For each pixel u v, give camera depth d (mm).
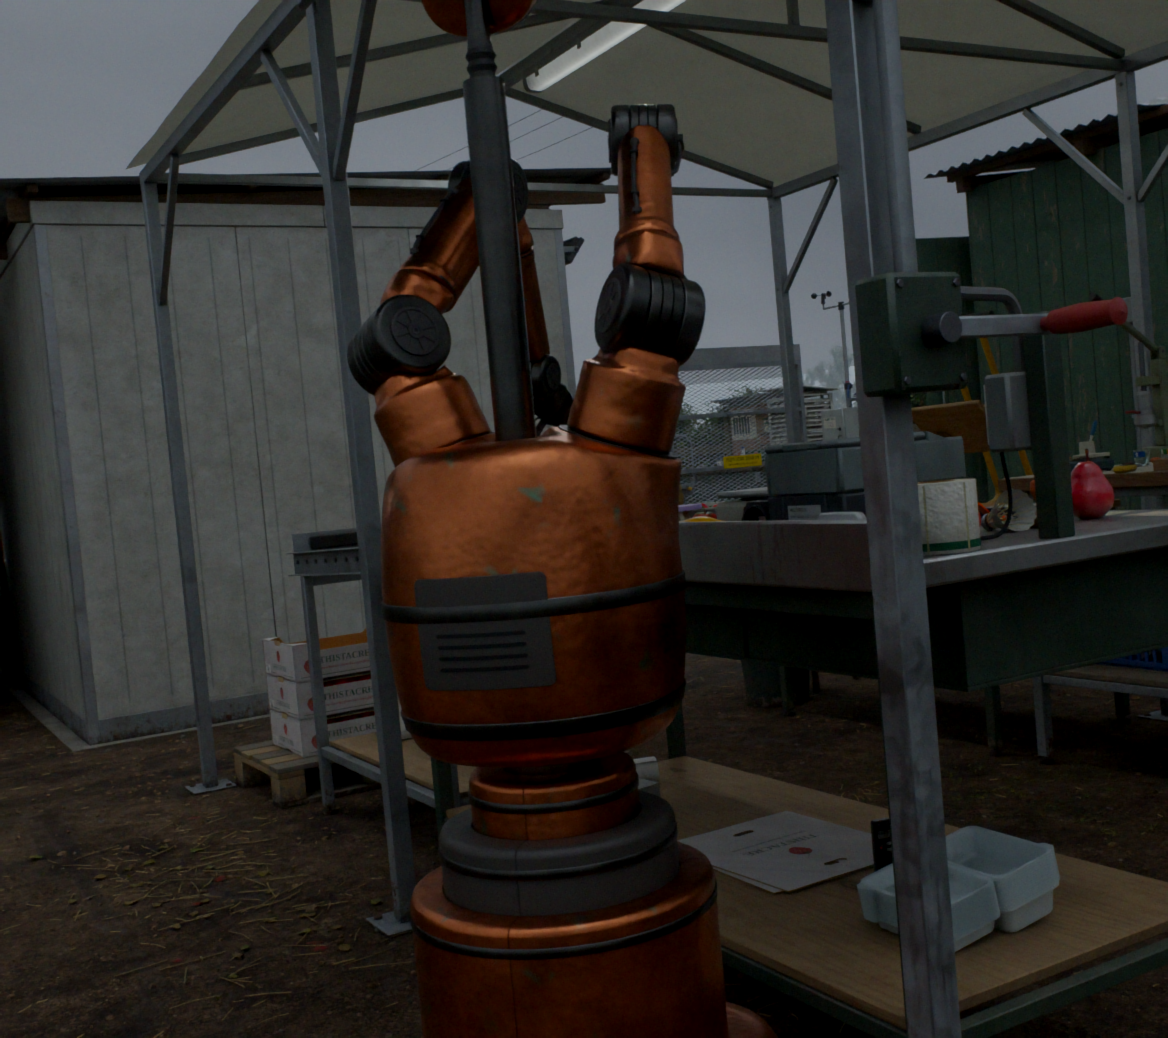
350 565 3813
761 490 2381
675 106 5309
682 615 1655
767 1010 2429
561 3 3306
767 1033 1733
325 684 4530
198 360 6029
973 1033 1725
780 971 1950
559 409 2125
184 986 2819
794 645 2086
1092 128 5854
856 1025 1800
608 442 1620
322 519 6311
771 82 4962
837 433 11208
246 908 3291
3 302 6873
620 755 1709
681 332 1614
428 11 1663
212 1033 2557
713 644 2282
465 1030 1561
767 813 2743
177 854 3882
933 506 1679
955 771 4012
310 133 3143
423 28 4018
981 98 4882
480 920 1558
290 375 6239
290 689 4490
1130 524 1888
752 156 5741
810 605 1800
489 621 1499
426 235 1823
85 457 5785
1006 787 3765
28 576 7107
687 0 4441
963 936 1908
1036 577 1836
